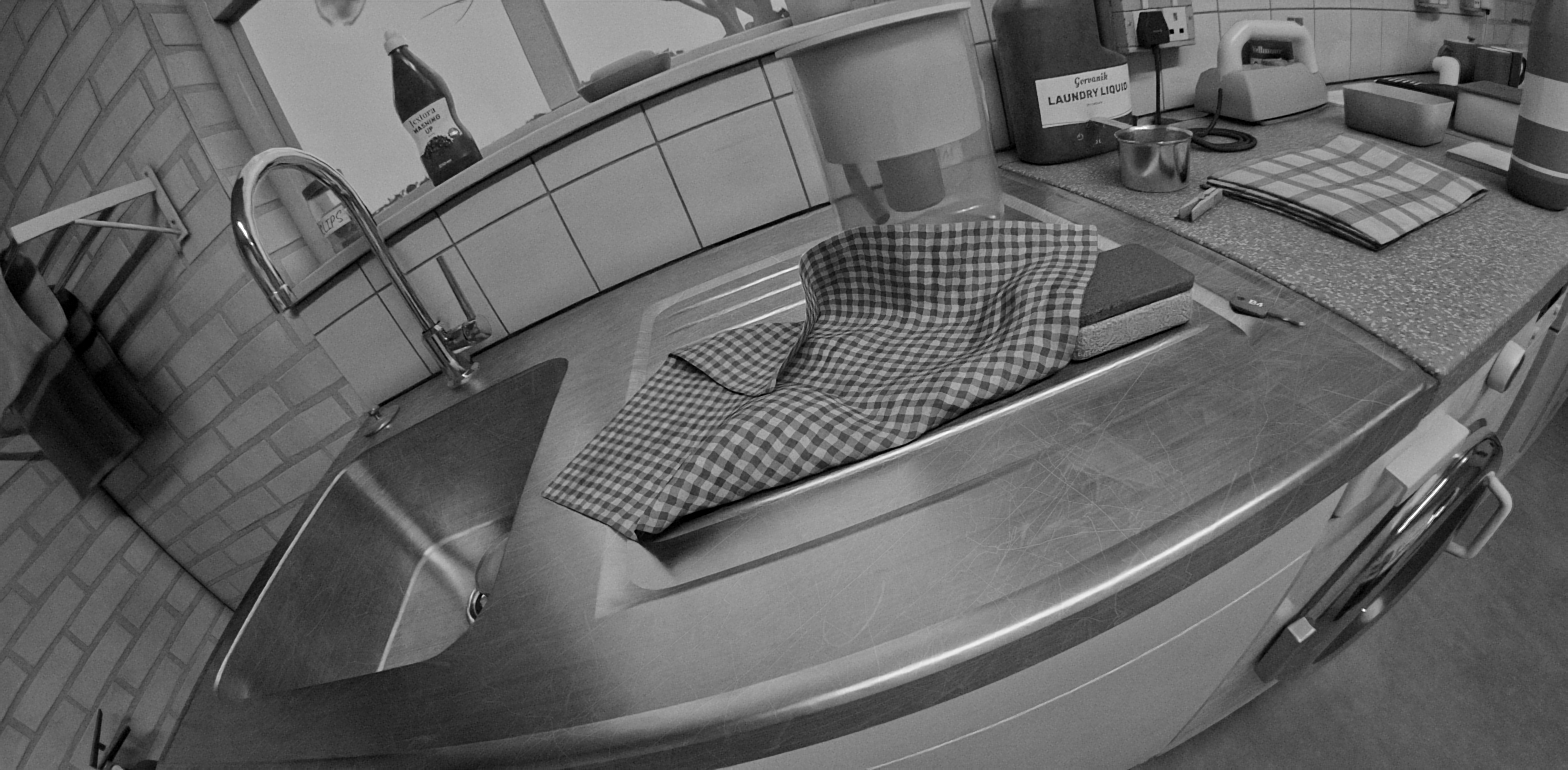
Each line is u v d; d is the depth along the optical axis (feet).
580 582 0.870
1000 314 1.049
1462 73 1.587
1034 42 1.522
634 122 1.847
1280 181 1.107
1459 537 2.161
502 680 0.736
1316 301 0.790
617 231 2.081
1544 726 1.029
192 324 1.760
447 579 1.905
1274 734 2.092
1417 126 1.087
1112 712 1.195
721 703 0.614
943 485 0.821
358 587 1.664
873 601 0.675
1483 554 1.963
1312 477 0.555
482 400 1.842
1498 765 1.118
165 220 1.446
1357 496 0.898
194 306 1.716
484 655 0.789
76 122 0.987
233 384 1.996
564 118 1.737
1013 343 0.922
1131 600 0.594
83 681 1.432
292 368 2.054
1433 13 1.687
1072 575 0.597
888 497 0.840
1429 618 1.971
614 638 0.751
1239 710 2.306
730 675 0.649
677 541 0.911
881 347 1.171
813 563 0.758
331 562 1.584
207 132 1.382
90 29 0.809
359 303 1.975
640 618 0.769
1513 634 1.502
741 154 1.999
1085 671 0.921
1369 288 0.742
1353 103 1.329
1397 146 1.182
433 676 0.777
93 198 1.000
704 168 2.005
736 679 0.641
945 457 0.867
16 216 1.001
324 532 1.605
